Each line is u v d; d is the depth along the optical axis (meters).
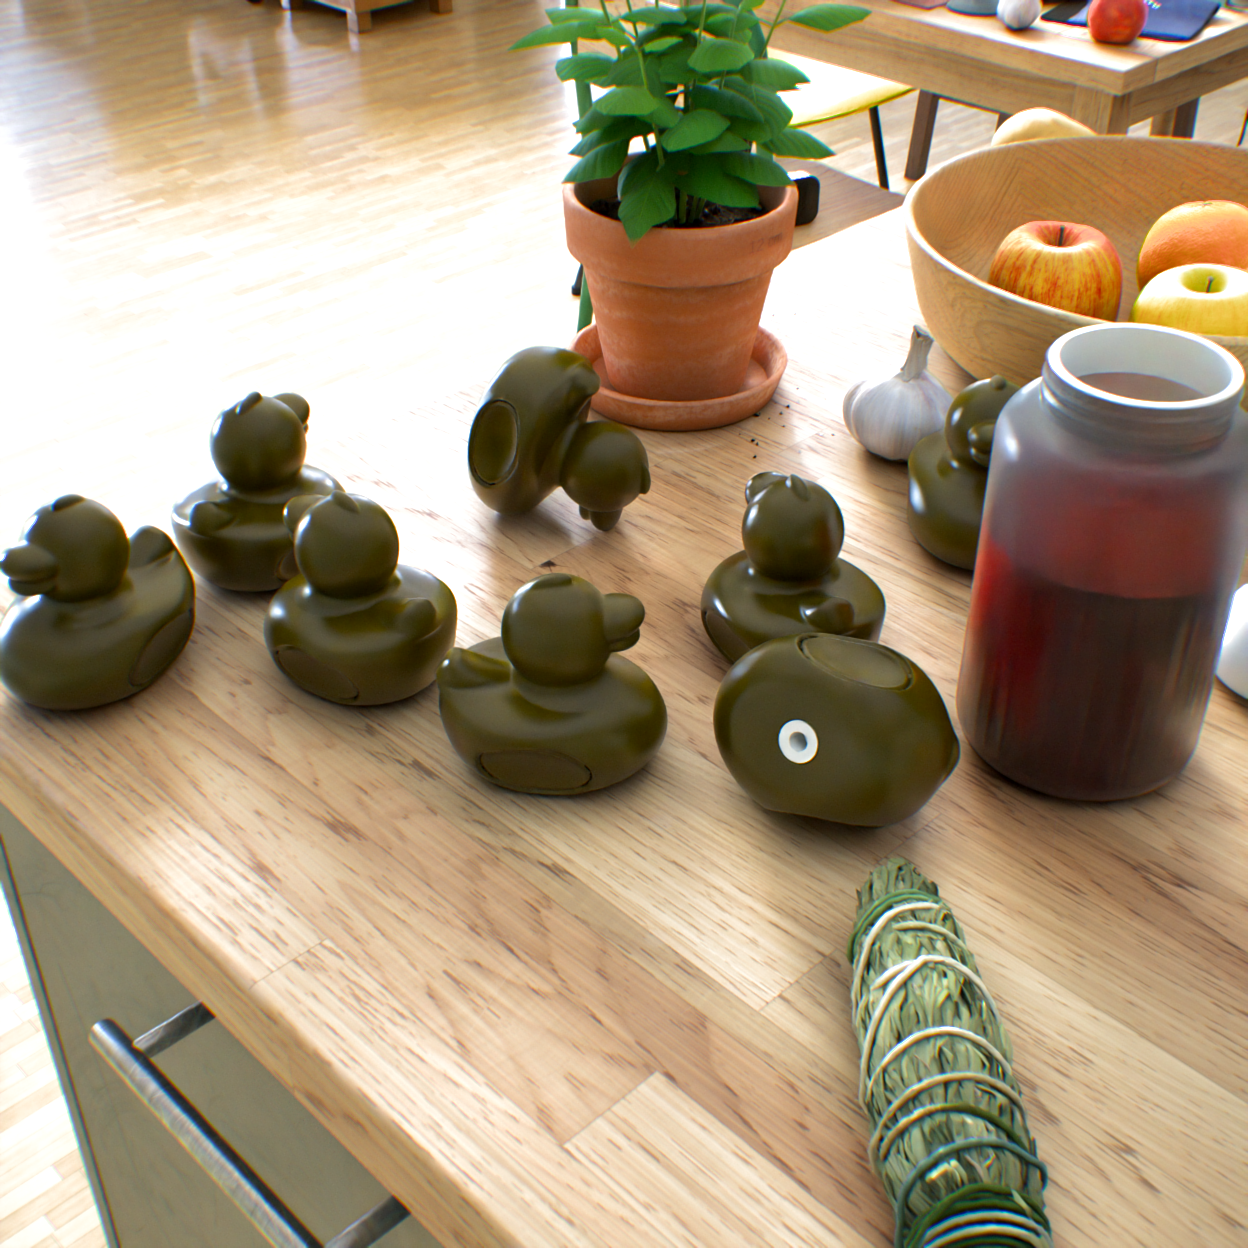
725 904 0.599
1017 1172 0.460
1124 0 2.046
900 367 0.849
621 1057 0.541
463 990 0.565
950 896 0.602
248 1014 0.575
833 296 1.038
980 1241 0.441
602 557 0.790
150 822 0.635
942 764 0.604
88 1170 0.976
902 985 0.514
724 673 0.714
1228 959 0.577
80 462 2.702
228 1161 0.603
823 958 0.577
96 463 2.699
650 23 0.805
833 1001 0.561
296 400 0.761
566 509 0.826
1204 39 2.102
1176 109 3.658
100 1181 0.968
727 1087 0.531
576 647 0.614
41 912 0.809
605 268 0.847
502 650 0.656
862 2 2.248
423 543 0.800
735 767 0.623
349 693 0.680
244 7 4.981
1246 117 3.793
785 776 0.609
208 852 0.622
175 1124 0.619
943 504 0.764
